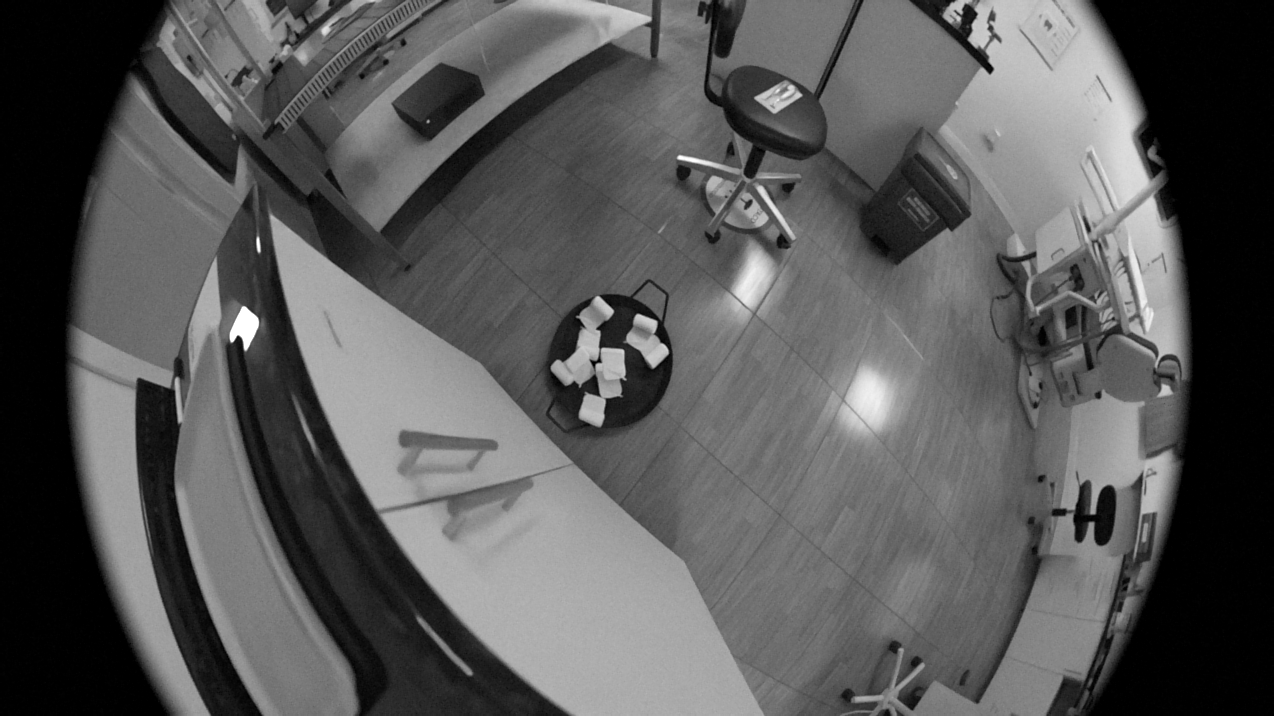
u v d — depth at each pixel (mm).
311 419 124
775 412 1007
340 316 283
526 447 613
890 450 963
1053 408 946
